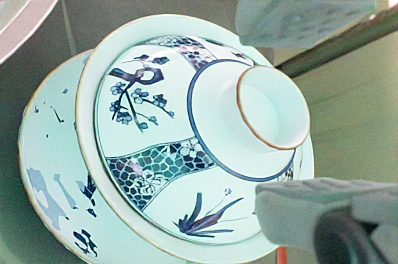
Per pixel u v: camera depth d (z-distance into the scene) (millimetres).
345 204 60
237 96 108
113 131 111
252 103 125
